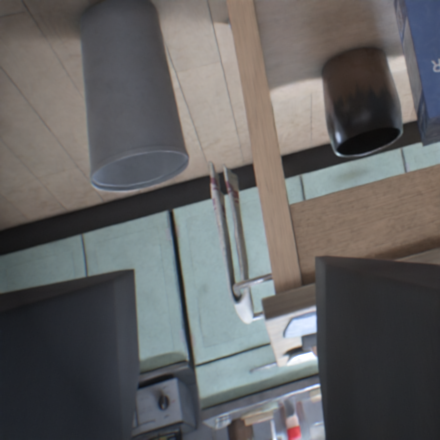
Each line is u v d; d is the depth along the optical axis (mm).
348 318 86
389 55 2740
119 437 95
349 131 2577
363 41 2598
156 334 3887
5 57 2695
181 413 3844
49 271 3925
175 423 3833
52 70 2839
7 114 3027
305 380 3855
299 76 2696
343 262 95
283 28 2388
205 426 4339
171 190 4082
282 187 2044
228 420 3830
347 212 2049
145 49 2541
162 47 2608
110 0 2551
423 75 2187
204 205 4021
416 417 68
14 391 68
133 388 105
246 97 2087
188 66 3064
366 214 2050
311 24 2412
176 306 3918
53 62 2795
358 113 2570
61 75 2883
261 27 2349
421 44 2204
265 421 4354
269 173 2049
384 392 76
